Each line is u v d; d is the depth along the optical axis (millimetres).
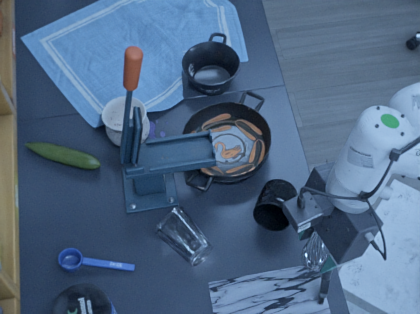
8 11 1040
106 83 1460
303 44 2797
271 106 1451
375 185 851
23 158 1351
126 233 1275
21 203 1297
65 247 1253
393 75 2733
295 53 2769
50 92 1441
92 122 1403
